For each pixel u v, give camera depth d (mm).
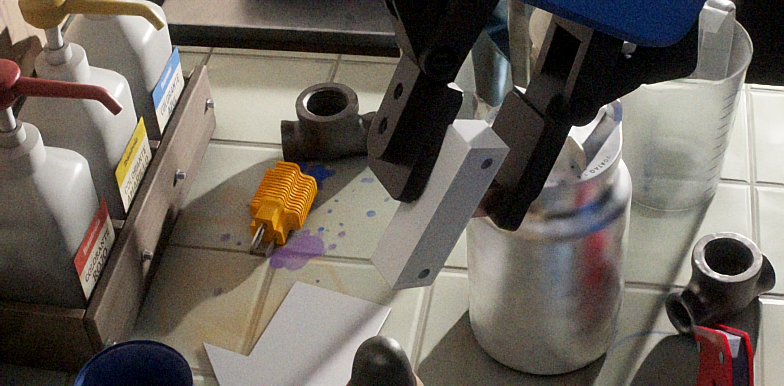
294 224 875
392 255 408
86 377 690
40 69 768
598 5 379
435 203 392
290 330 815
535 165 403
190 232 887
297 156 920
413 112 389
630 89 412
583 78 397
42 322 766
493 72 740
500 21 726
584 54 394
